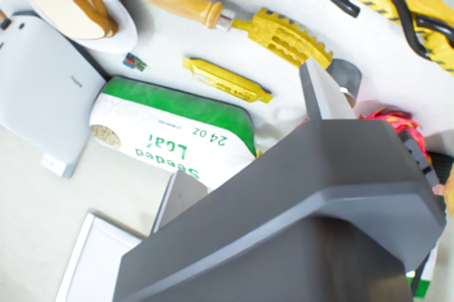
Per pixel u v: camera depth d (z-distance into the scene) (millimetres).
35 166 718
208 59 407
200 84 488
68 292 580
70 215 657
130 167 675
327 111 93
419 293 425
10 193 704
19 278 618
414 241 71
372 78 306
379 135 72
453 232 520
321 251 57
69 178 690
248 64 382
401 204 62
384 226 66
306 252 58
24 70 414
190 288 77
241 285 65
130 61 475
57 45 454
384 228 67
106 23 357
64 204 669
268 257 64
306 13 262
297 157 72
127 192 656
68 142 547
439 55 192
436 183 82
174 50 417
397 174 62
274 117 496
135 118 519
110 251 602
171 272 84
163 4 277
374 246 68
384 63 276
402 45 242
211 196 91
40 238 647
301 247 59
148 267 95
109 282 579
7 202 696
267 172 78
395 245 72
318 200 61
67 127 533
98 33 372
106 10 358
